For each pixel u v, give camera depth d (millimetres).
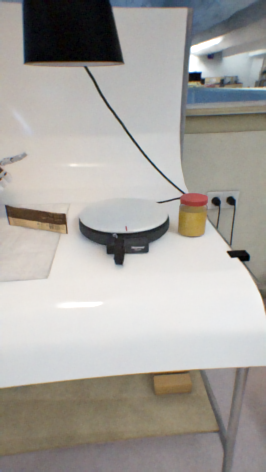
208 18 4037
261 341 580
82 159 1182
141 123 1188
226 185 1436
